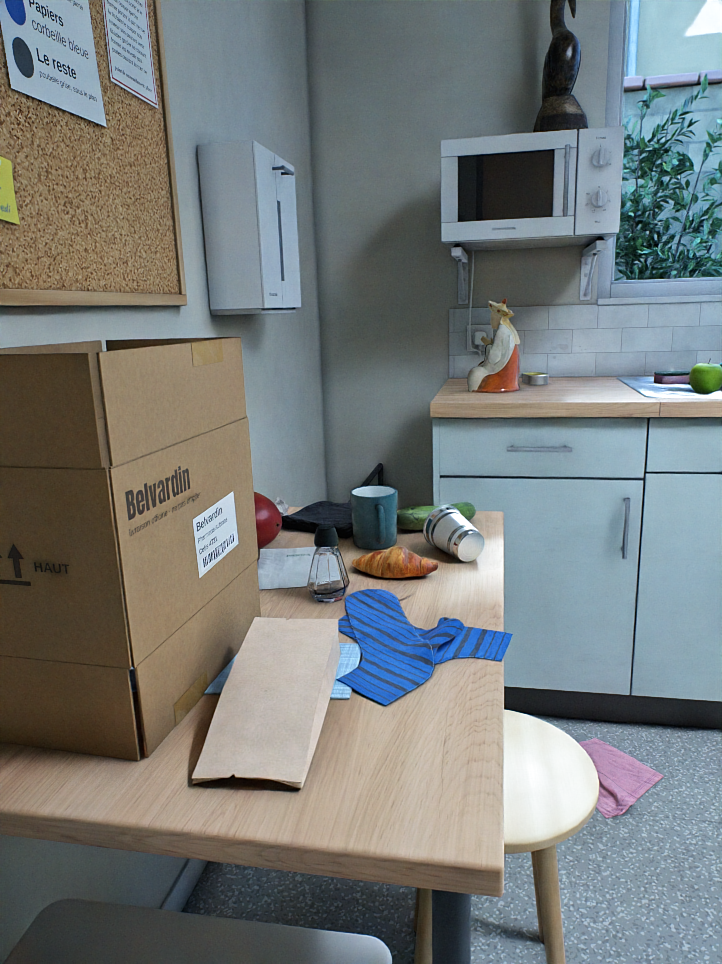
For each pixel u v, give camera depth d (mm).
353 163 2224
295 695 667
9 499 603
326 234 2293
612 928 1305
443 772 611
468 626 888
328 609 952
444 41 2093
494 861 511
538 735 1149
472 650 821
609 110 2086
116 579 596
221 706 665
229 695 676
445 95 2128
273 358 1897
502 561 1111
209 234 1437
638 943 1273
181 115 1338
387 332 2331
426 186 2200
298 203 2105
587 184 1782
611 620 1811
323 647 738
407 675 768
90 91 1017
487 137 1800
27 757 650
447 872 514
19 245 881
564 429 1718
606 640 1827
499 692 734
